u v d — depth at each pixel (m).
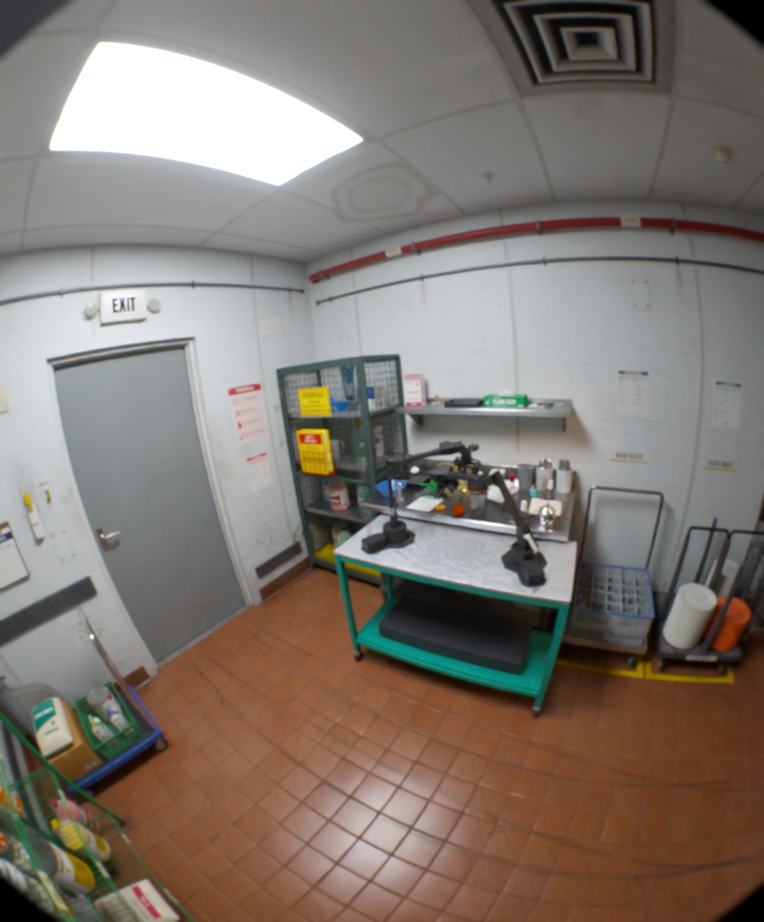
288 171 1.183
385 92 0.706
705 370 1.406
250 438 2.427
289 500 2.812
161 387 1.883
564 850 0.636
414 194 1.577
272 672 1.868
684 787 0.655
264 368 2.470
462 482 2.217
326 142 0.998
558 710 1.384
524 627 1.676
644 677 1.391
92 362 1.460
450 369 2.321
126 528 1.734
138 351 1.693
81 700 1.112
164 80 0.393
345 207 1.683
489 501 1.979
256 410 2.449
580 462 2.019
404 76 0.620
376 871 0.696
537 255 1.760
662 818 0.568
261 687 1.742
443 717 1.495
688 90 0.298
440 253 2.079
